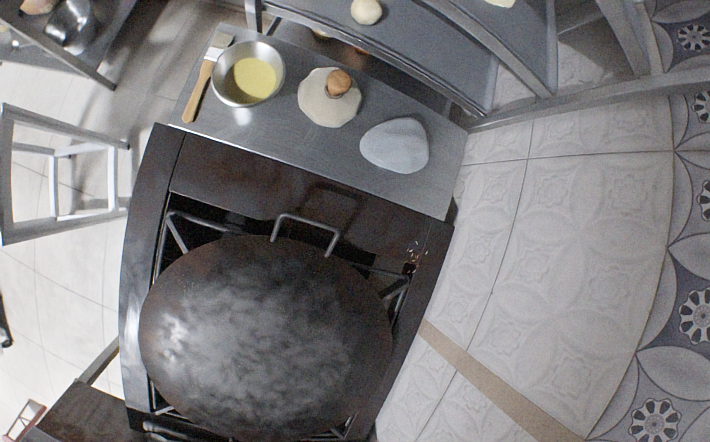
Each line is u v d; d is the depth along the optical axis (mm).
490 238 504
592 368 222
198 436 404
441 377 489
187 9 842
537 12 349
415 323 563
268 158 417
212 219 565
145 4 740
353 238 486
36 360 644
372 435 612
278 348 425
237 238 382
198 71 350
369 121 468
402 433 511
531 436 251
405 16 449
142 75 833
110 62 743
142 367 362
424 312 567
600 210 285
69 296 785
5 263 557
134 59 797
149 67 839
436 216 544
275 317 417
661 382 124
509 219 468
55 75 601
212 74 305
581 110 337
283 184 431
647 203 210
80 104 715
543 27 357
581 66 335
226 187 398
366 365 492
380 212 498
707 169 122
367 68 627
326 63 425
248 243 389
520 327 367
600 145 297
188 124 360
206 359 380
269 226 615
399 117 487
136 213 344
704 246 121
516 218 451
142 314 332
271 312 414
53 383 693
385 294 498
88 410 317
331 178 458
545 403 262
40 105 591
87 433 258
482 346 427
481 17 297
